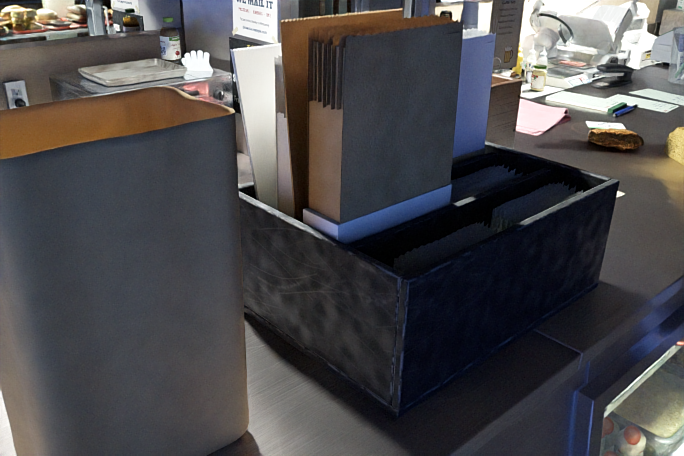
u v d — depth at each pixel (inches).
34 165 13.95
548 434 28.69
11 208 13.92
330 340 23.97
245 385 20.65
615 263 33.00
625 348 32.16
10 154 17.25
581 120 56.85
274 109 27.13
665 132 54.17
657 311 34.00
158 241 16.59
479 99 31.03
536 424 27.65
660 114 59.32
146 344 17.46
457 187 29.16
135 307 16.82
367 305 21.84
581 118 57.43
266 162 27.14
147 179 15.78
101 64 107.29
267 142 27.07
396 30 21.39
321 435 21.59
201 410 19.69
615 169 45.67
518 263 24.58
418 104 23.38
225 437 20.67
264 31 98.00
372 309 21.71
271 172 27.36
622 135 50.67
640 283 31.21
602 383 30.43
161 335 17.67
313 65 21.51
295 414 22.47
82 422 16.89
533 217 24.67
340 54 20.28
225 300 18.78
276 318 26.32
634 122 56.69
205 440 20.17
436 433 21.79
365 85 21.21
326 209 23.06
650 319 33.57
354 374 23.45
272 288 25.93
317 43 21.08
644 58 180.98
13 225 14.07
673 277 31.82
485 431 22.23
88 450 17.31
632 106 60.23
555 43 173.89
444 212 25.74
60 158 14.33
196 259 17.64
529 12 184.11
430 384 23.06
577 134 53.04
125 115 19.00
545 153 48.48
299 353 25.62
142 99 19.25
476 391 23.78
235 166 17.61
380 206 23.77
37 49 99.87
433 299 21.39
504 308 25.00
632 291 30.51
